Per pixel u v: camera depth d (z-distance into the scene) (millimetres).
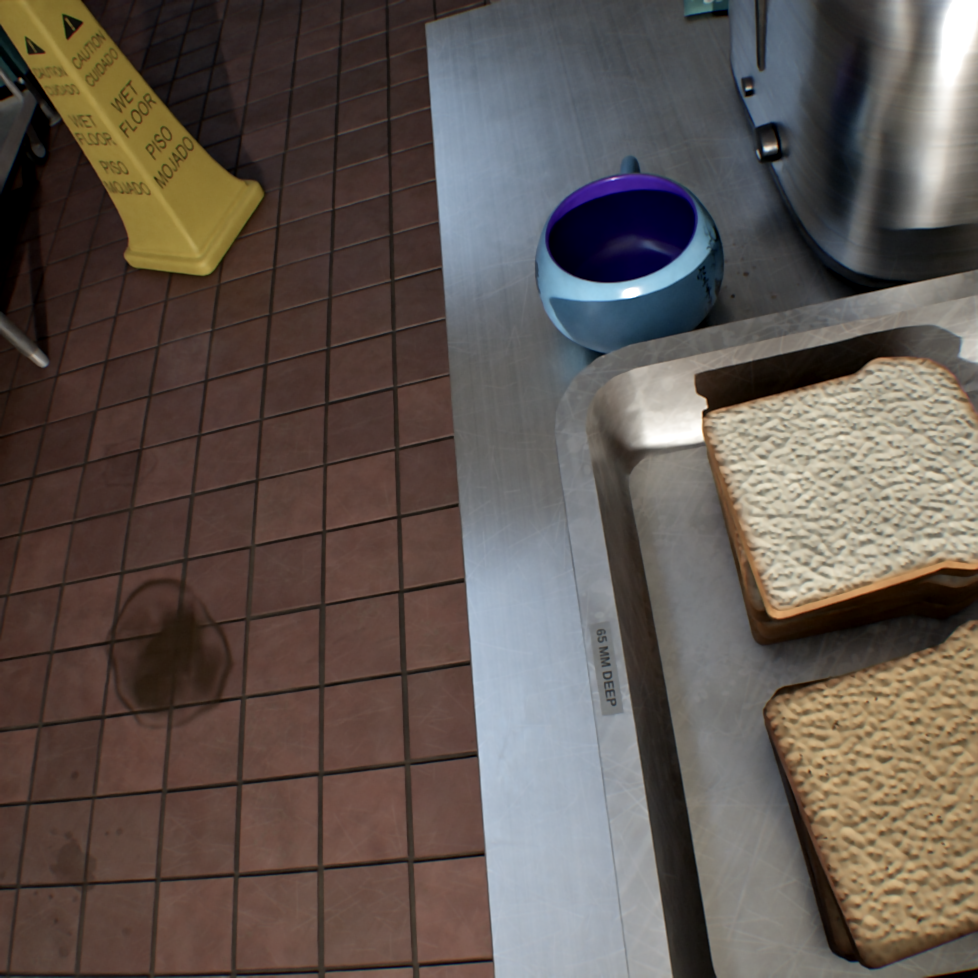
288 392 1810
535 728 407
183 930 1301
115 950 1313
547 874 372
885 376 381
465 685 1380
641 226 522
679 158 568
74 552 1762
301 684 1463
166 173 1946
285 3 2714
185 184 1999
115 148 1849
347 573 1547
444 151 640
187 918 1310
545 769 396
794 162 468
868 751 307
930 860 283
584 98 627
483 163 620
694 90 598
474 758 1316
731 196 538
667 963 286
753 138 506
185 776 1436
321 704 1436
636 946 291
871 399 377
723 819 362
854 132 393
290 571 1584
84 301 2190
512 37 693
